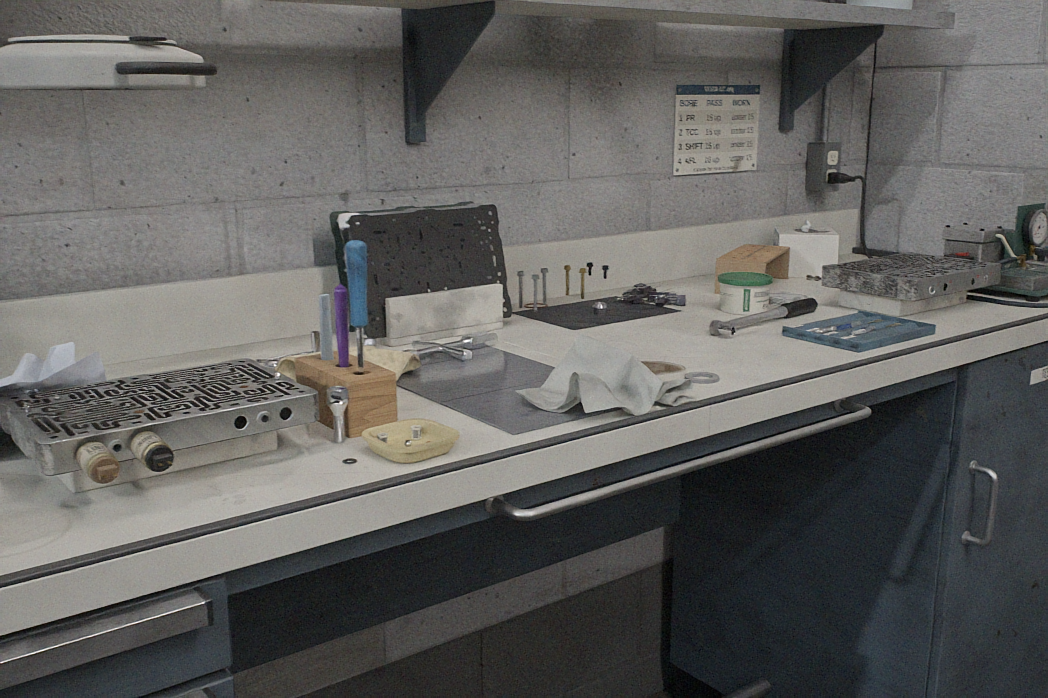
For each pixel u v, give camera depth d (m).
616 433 1.129
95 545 0.841
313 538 0.923
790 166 2.223
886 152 2.333
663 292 1.816
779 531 1.927
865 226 2.405
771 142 2.167
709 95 2.028
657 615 2.231
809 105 2.219
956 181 2.210
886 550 1.745
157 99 1.401
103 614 0.831
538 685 2.050
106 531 0.868
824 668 1.890
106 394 1.045
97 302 1.380
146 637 0.826
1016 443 1.718
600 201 1.913
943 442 1.630
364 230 1.494
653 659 2.249
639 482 1.128
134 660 0.855
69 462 0.899
